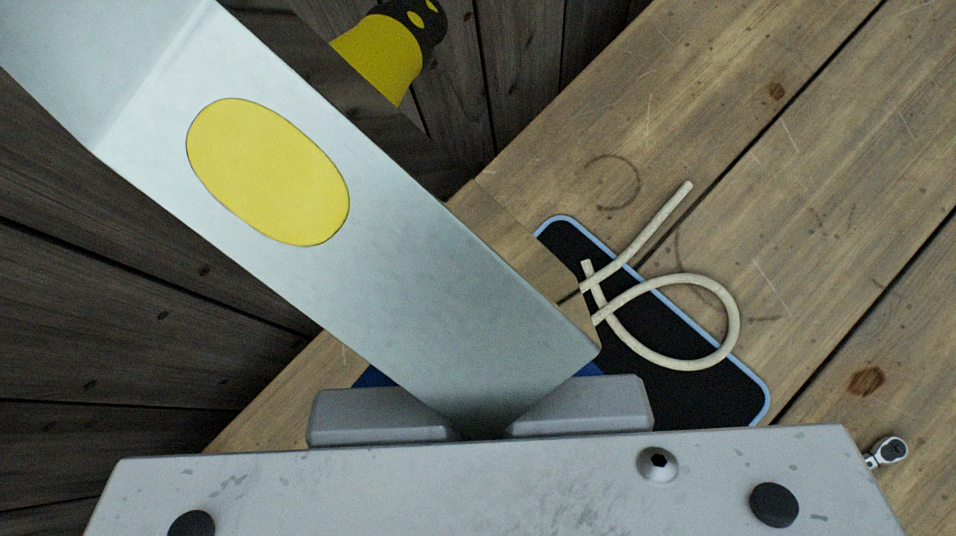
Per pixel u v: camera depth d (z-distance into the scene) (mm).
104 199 402
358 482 88
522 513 83
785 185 668
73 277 427
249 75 74
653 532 80
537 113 905
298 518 84
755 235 658
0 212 350
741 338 634
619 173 689
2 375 441
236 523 84
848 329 626
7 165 333
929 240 648
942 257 634
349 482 88
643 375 630
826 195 661
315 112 76
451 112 692
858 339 622
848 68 694
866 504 82
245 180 80
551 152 703
